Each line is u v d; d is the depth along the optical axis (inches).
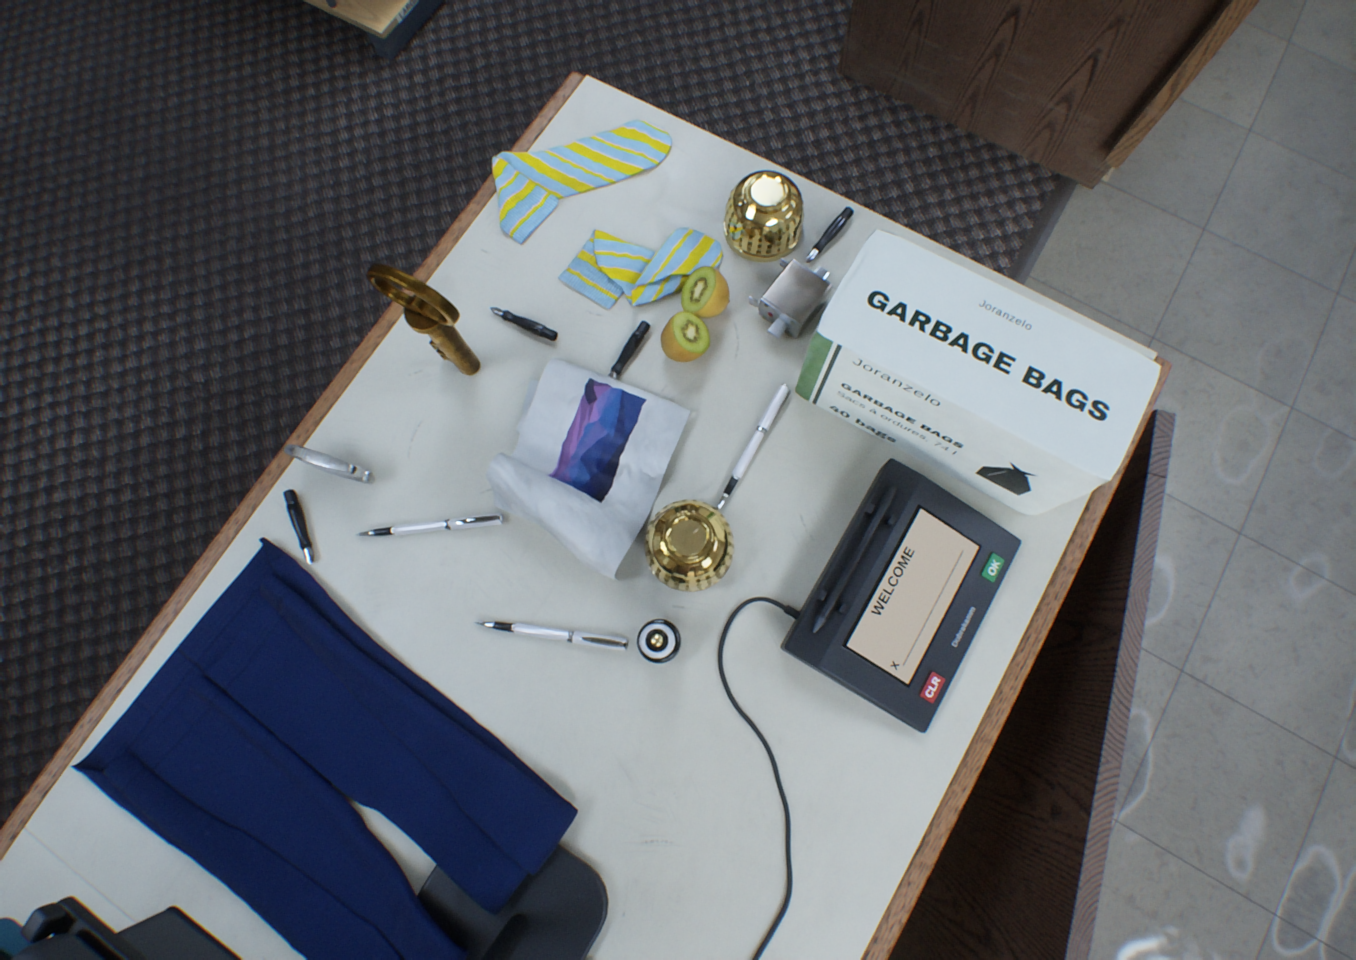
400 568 23.22
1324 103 60.95
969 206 59.50
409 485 23.92
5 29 68.77
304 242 60.98
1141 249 57.96
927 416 20.34
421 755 21.41
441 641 22.59
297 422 56.82
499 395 24.60
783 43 64.39
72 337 59.55
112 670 52.41
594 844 20.95
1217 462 53.30
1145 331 56.15
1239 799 47.44
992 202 59.52
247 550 23.56
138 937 11.07
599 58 64.70
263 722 21.72
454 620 22.74
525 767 21.41
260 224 61.61
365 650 22.13
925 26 54.76
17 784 50.57
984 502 23.07
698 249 25.47
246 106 64.89
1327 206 58.39
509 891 19.68
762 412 24.10
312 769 21.45
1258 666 49.54
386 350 25.19
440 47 65.72
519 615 22.71
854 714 21.60
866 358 19.28
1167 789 47.79
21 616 53.68
